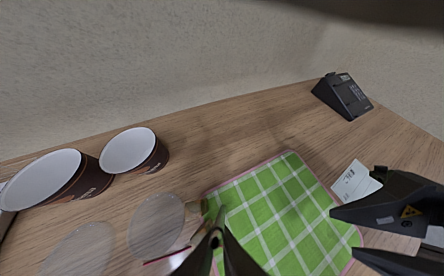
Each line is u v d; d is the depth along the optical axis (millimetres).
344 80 363
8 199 113
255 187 197
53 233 142
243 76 307
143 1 128
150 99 240
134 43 156
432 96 308
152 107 258
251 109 324
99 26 128
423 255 221
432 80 299
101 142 231
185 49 193
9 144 179
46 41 118
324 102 373
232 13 178
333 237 159
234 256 52
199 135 259
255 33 222
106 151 156
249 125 287
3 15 95
